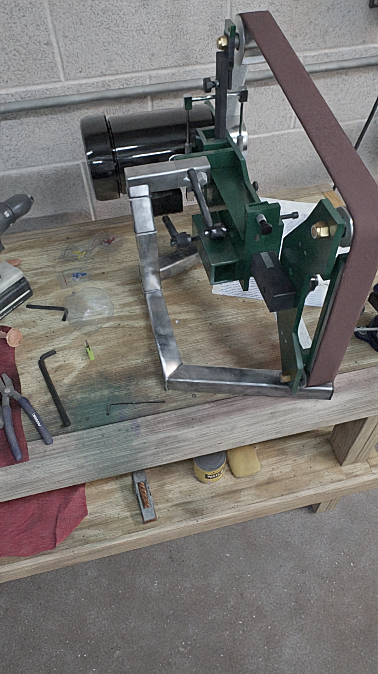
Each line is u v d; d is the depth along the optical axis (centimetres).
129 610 144.9
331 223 55.4
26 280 101.9
